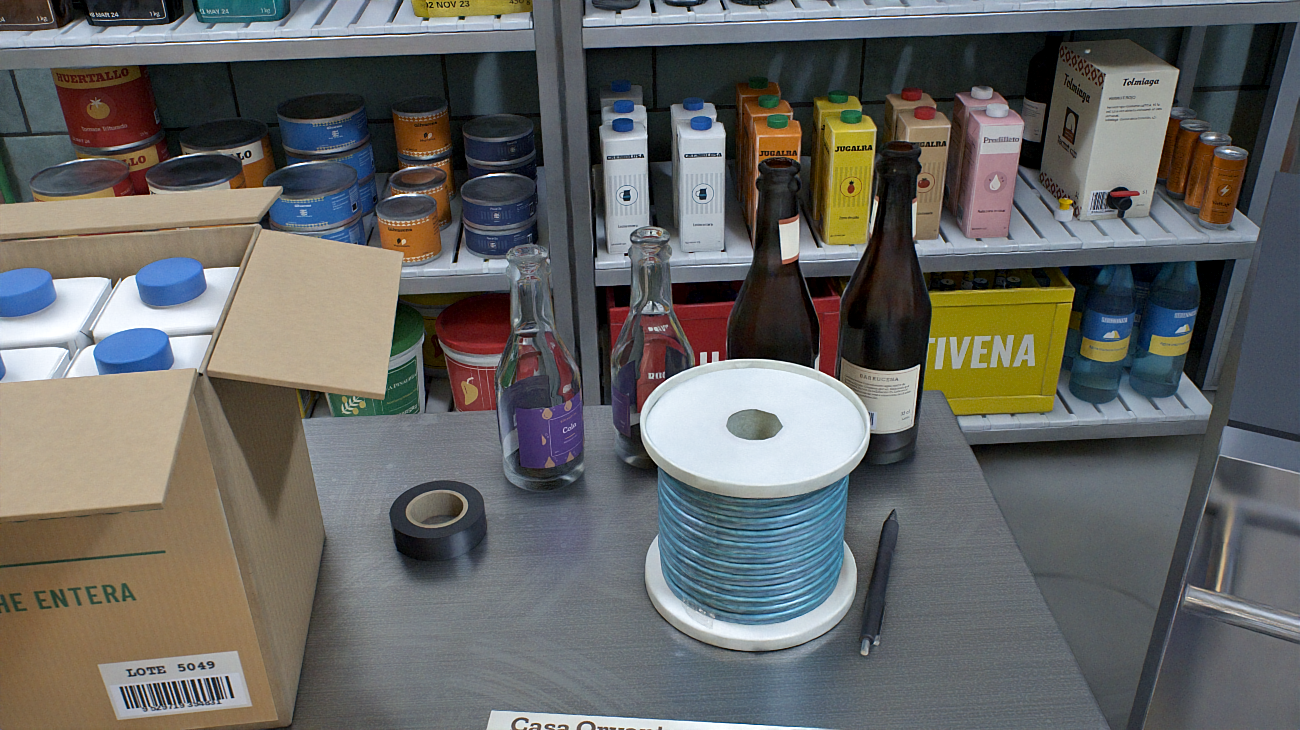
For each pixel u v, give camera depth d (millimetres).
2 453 486
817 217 2076
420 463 857
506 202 1926
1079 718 638
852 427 679
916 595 724
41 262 665
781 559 665
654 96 2286
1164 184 2174
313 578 734
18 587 576
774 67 2267
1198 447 2322
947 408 902
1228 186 1956
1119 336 2128
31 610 584
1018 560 750
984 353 2118
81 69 1953
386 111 2276
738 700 655
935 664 675
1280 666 870
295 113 2055
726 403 704
